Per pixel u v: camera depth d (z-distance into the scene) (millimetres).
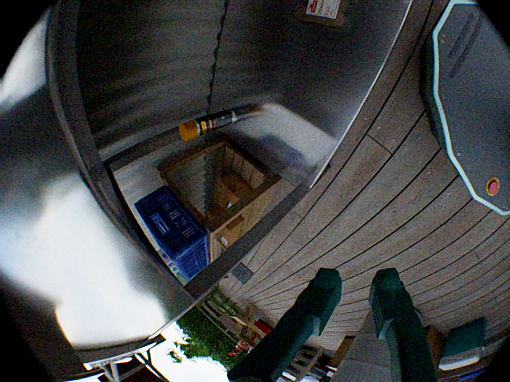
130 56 327
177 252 531
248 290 2760
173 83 532
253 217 1116
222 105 649
